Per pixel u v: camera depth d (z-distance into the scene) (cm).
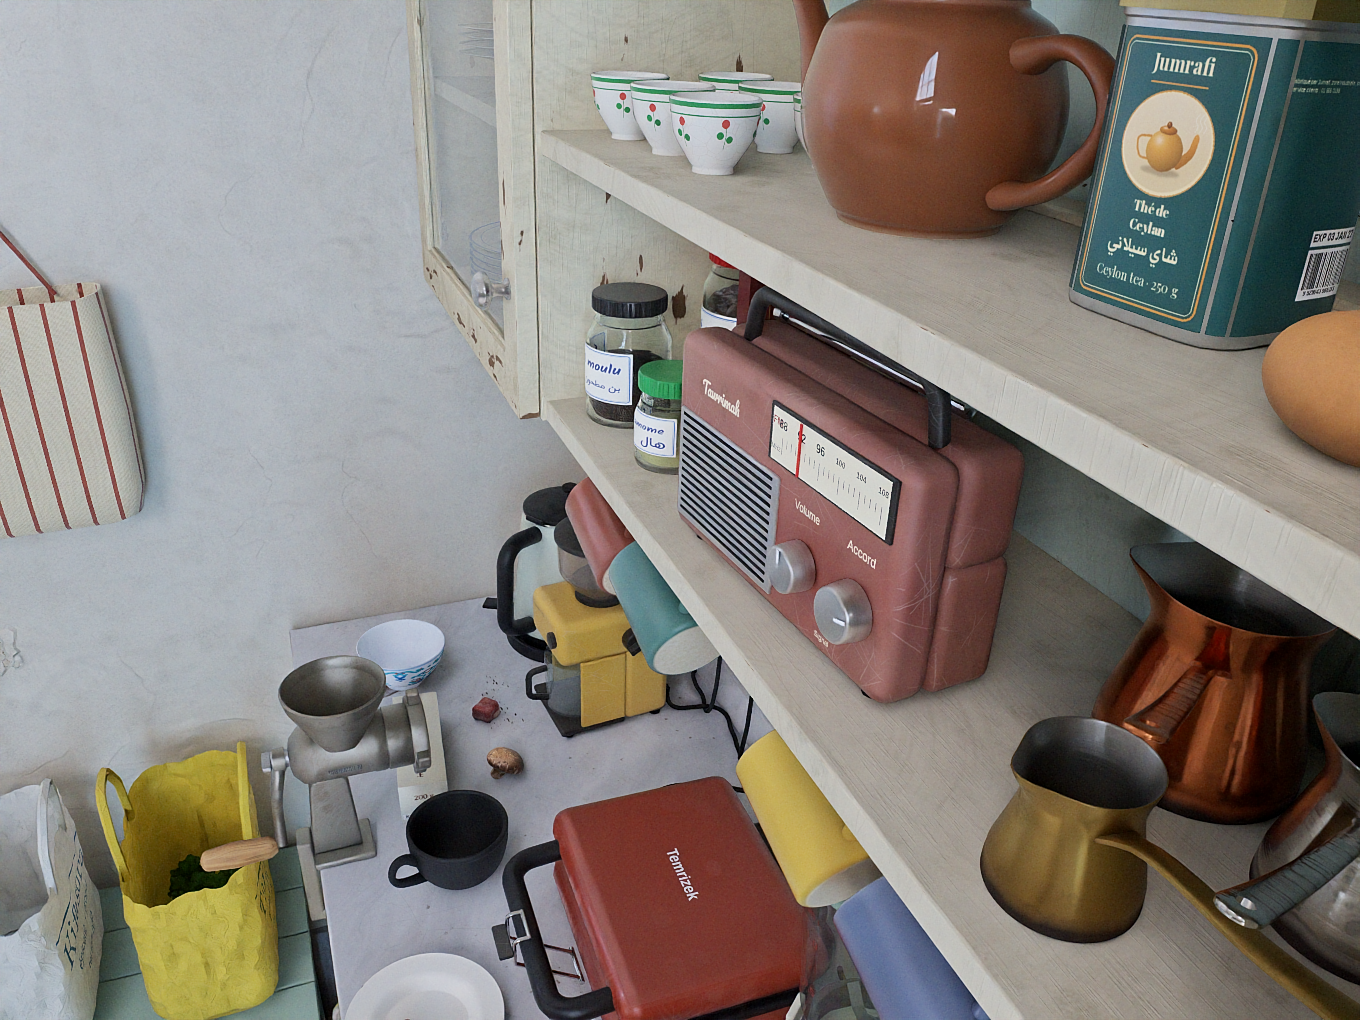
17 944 124.3
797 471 58.6
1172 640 49.8
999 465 52.5
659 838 106.1
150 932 130.6
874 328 43.5
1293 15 33.6
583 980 100.8
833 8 90.2
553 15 82.7
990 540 54.4
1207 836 49.6
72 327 122.4
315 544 155.1
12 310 119.2
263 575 154.1
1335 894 41.8
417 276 143.6
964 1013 50.9
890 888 54.9
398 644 149.5
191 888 152.3
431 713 131.8
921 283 46.2
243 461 145.6
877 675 55.9
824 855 61.3
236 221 131.9
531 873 116.2
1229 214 37.0
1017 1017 40.7
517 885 102.7
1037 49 47.8
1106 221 41.5
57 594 143.7
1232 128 36.1
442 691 145.0
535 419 159.8
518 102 85.0
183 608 151.6
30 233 123.6
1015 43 48.6
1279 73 34.7
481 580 168.6
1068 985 41.8
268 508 150.0
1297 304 39.5
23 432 125.4
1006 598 68.7
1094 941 43.5
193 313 134.7
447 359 150.4
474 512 162.8
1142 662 51.7
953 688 59.7
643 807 110.1
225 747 164.2
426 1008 99.9
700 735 138.7
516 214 89.0
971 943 43.6
